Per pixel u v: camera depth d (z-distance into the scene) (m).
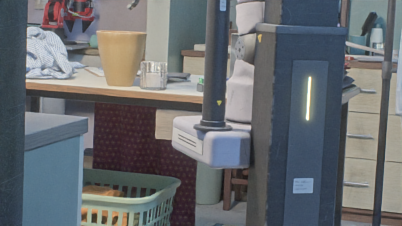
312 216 2.240
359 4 5.042
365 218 4.748
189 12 4.951
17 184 1.143
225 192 4.849
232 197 5.172
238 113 2.417
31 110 3.694
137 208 3.139
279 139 2.191
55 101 4.724
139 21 5.389
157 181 3.510
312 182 2.229
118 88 2.977
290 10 2.175
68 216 1.456
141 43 3.009
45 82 3.045
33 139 1.320
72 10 5.140
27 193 1.326
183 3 4.852
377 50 4.755
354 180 4.694
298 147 2.206
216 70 2.271
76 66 3.540
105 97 3.003
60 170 1.417
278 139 2.190
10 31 1.097
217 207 4.921
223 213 4.798
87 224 3.177
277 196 2.208
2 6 1.076
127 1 5.397
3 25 1.082
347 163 4.695
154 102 2.959
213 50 2.266
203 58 4.842
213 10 2.256
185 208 3.642
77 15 4.854
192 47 5.042
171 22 4.709
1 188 1.108
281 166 2.201
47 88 3.021
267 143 2.196
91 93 2.982
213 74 2.273
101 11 5.446
